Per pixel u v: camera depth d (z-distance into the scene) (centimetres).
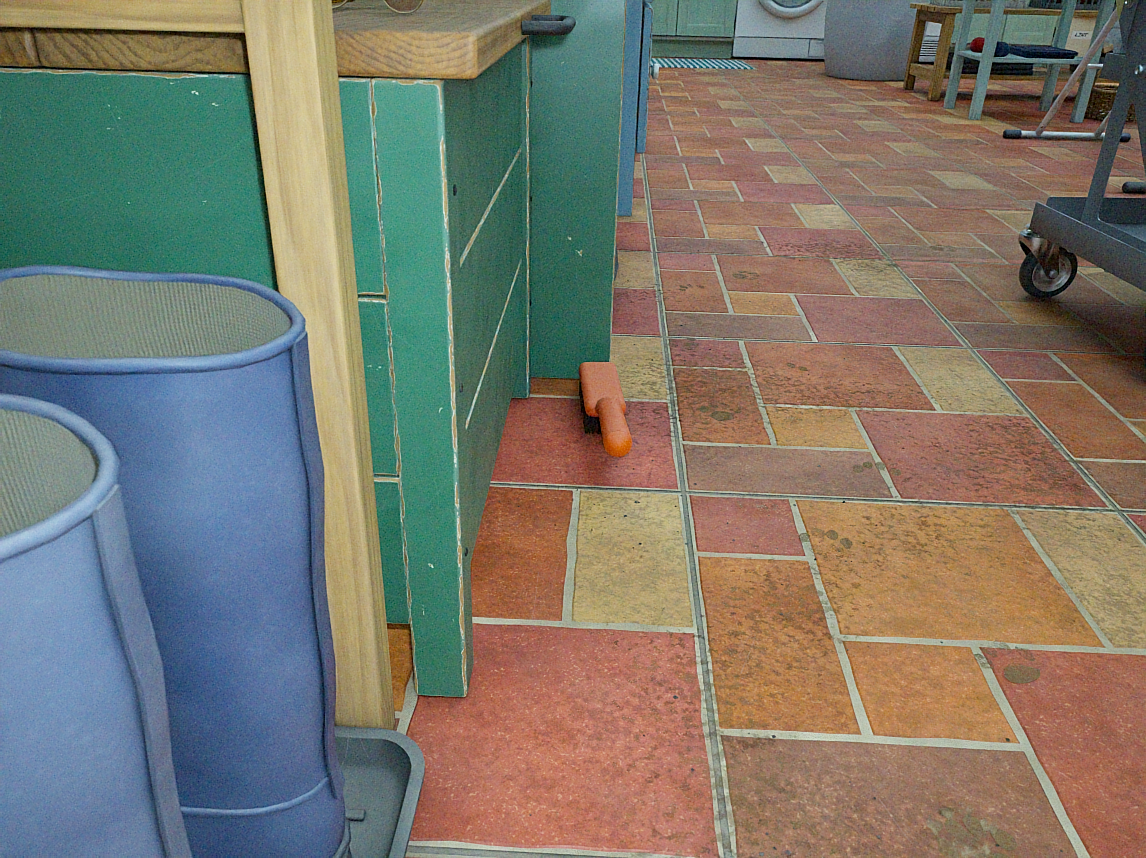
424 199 51.4
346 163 51.5
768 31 532.0
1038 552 87.7
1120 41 576.9
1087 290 160.2
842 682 71.0
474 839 57.7
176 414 34.2
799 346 133.7
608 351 119.2
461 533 62.1
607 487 96.9
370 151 51.1
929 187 233.8
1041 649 75.1
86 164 52.2
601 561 84.7
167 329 42.5
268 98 43.6
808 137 297.9
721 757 63.8
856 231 192.8
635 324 140.4
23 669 24.9
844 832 58.7
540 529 89.2
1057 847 58.0
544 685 70.0
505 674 71.0
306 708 44.3
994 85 445.1
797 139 294.6
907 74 418.1
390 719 64.4
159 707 29.5
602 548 86.6
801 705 68.7
